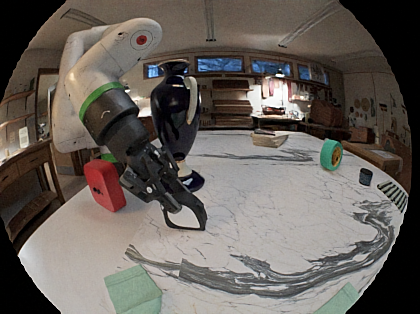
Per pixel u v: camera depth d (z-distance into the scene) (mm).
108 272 172
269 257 205
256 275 176
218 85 3296
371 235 149
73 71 193
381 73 1138
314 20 1135
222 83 3271
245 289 155
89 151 2863
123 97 235
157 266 199
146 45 237
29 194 1189
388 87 1059
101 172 286
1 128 467
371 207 227
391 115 1272
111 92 221
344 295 72
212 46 3164
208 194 412
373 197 260
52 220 252
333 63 2643
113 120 222
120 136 230
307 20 1246
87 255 192
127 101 238
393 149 588
